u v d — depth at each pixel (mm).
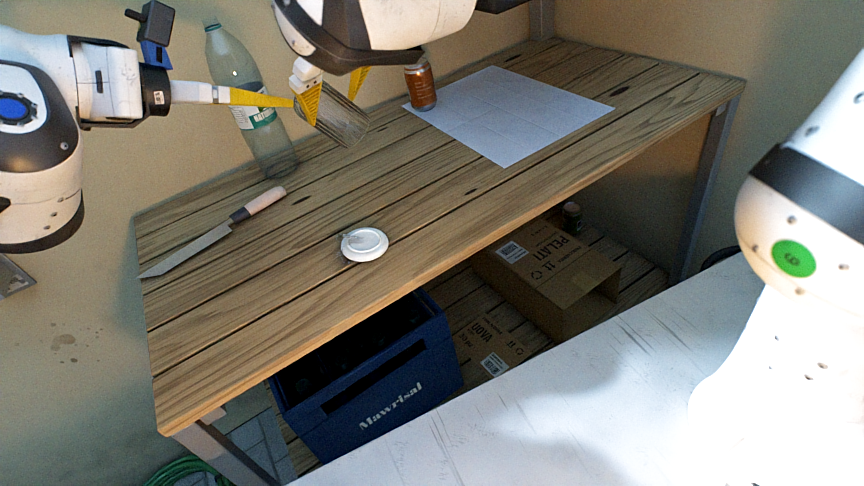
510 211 737
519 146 878
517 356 1230
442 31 387
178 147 973
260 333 642
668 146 1150
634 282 1353
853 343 285
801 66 820
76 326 1053
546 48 1221
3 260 900
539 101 1000
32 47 401
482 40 1245
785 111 879
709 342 537
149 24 467
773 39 837
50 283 976
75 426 1184
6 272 895
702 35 943
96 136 884
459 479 477
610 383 523
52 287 982
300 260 747
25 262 930
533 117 952
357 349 1332
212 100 482
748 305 563
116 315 1090
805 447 351
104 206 955
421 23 357
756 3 832
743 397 385
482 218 737
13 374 1032
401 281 665
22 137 351
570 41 1223
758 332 351
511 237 1345
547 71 1109
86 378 1132
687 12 946
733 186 1050
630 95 943
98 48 412
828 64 785
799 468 358
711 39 932
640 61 1051
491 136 927
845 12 732
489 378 1198
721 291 586
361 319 647
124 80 409
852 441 332
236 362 611
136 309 1110
